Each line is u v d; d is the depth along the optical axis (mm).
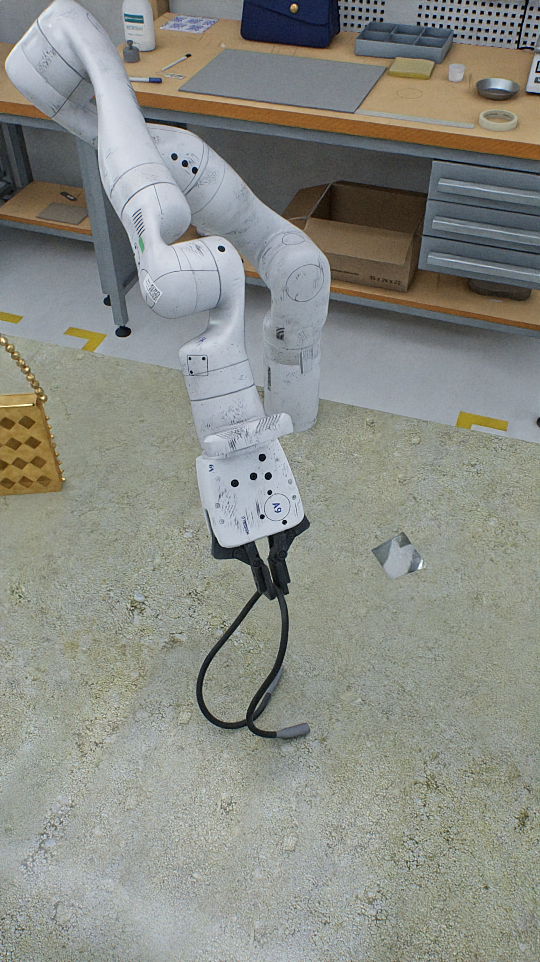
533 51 2544
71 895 872
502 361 2920
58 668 1066
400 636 1093
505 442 1354
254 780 958
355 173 3146
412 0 2677
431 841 906
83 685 1048
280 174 3257
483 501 1262
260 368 2909
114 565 1184
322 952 831
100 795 947
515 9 2593
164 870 889
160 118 2408
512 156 2121
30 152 3599
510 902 862
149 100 2365
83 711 1022
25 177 3476
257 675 1055
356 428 1383
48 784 957
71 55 872
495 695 1031
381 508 1255
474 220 2281
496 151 2125
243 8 2592
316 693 1036
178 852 902
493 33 2660
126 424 1398
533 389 2809
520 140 2095
